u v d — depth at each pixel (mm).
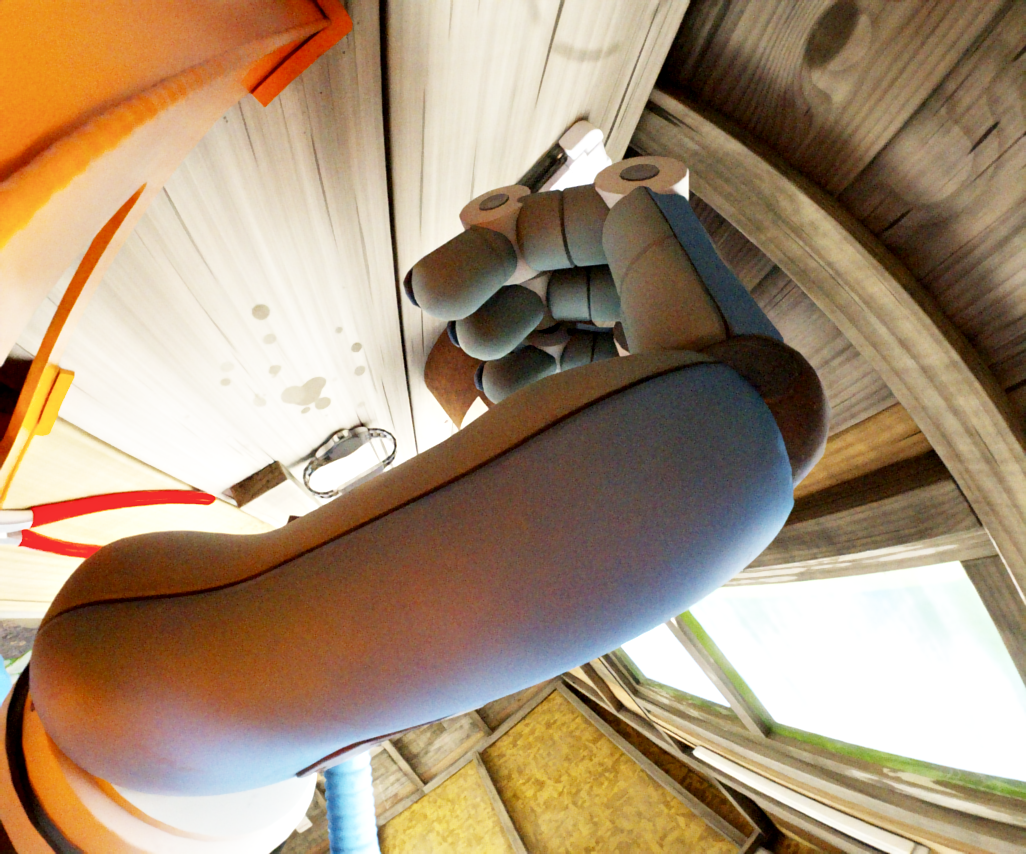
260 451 242
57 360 78
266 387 199
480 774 1627
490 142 161
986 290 125
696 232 71
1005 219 103
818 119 156
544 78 144
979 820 171
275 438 243
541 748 1686
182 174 89
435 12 94
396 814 1584
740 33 159
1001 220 105
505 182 191
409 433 404
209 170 94
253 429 218
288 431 248
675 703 800
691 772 1142
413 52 104
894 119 123
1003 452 122
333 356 220
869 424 225
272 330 170
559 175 196
